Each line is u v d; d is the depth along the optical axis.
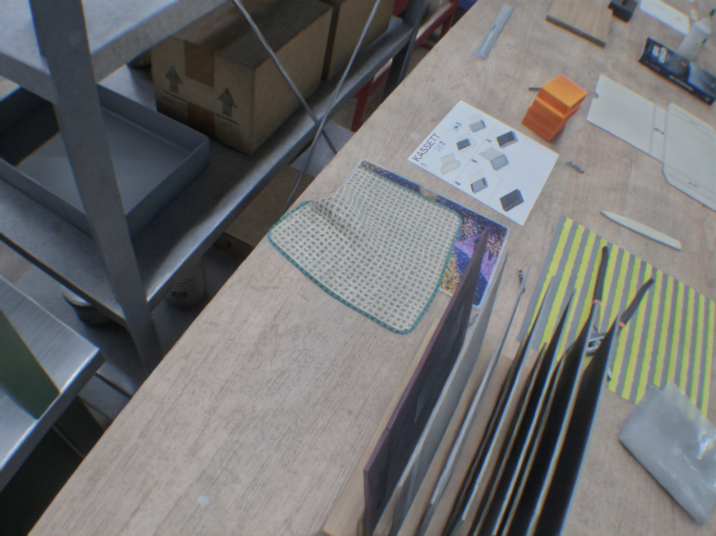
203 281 1.007
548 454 0.401
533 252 0.746
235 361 0.573
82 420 0.664
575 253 0.761
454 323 0.473
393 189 0.757
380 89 2.024
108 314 0.615
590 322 0.458
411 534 0.491
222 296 0.615
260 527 0.481
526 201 0.803
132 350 0.947
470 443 0.556
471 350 0.474
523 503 0.420
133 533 0.453
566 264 0.745
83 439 0.690
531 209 0.796
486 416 0.577
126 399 1.262
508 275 0.713
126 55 0.375
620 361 0.666
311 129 0.840
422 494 0.516
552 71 1.056
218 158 0.764
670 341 0.702
